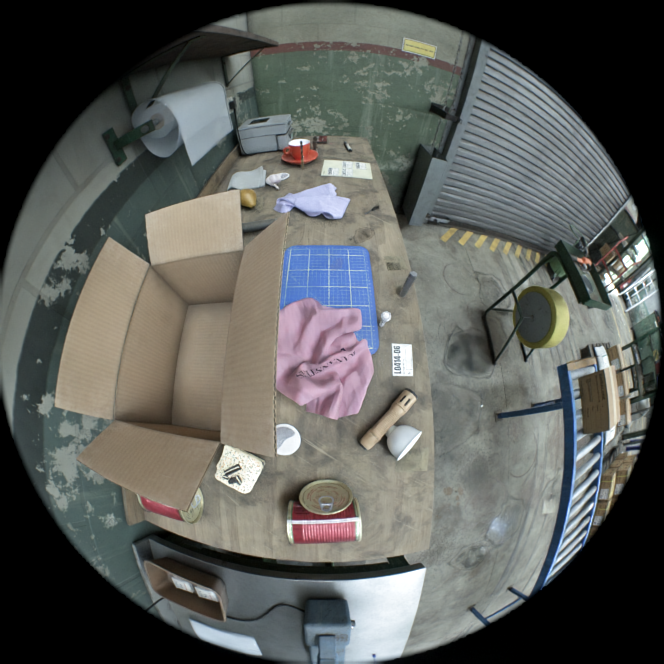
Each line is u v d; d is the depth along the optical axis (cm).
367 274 52.6
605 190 60.5
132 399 27.6
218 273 38.7
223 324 47.0
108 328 24.2
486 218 162.1
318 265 53.3
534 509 82.2
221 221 31.2
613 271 114.7
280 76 68.1
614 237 103.2
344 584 25.8
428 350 132.0
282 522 32.1
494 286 154.0
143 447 19.0
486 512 89.1
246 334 24.1
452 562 75.7
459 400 119.8
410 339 46.8
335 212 58.5
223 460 33.1
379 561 81.5
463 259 163.1
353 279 51.9
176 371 42.5
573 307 152.8
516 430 109.8
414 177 135.3
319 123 104.2
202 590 20.3
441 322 139.6
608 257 110.9
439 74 56.9
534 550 62.8
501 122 71.5
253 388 20.5
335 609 19.6
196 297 45.8
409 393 39.3
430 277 153.6
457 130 89.6
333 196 62.9
